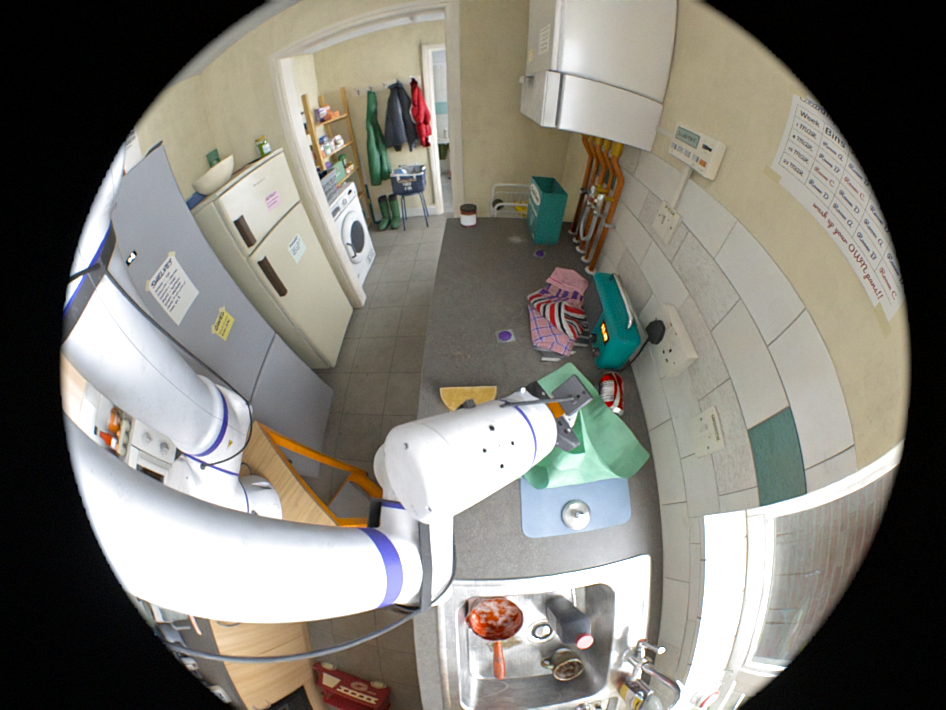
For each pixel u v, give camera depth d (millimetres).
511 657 411
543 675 360
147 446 314
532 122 884
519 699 259
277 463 526
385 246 2464
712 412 365
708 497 343
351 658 709
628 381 673
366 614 917
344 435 1478
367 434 1490
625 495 517
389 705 476
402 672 707
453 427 230
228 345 683
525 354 713
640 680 190
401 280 2174
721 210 285
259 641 350
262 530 116
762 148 129
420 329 1895
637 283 638
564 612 413
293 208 1014
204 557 56
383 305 2023
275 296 1025
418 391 1645
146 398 113
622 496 516
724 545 296
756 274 245
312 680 434
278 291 1014
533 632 458
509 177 1171
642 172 496
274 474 510
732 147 194
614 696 200
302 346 1424
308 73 881
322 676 473
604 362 639
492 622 477
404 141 1833
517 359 705
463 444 219
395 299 2055
